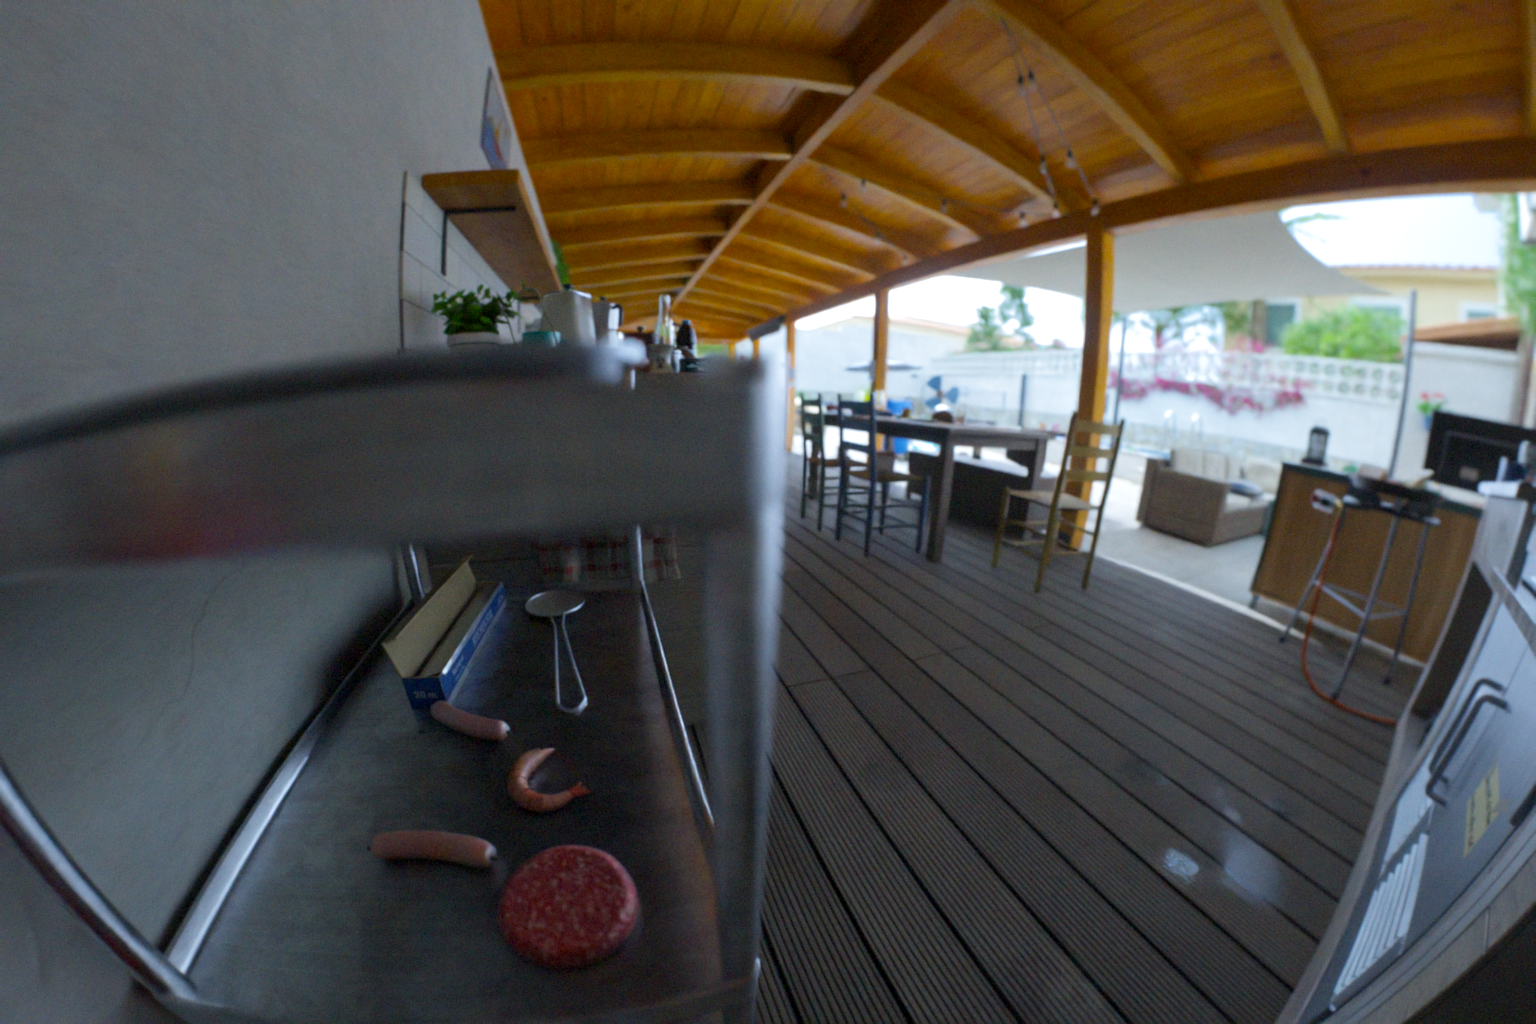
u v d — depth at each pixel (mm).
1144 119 1328
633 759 442
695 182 2986
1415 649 942
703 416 117
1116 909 593
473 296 805
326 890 235
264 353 356
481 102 975
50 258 95
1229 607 1792
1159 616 1756
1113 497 4712
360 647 561
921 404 19127
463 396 97
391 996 179
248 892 205
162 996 95
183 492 75
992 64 1437
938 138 2138
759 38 1446
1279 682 1150
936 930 625
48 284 99
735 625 143
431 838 290
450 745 427
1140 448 8348
